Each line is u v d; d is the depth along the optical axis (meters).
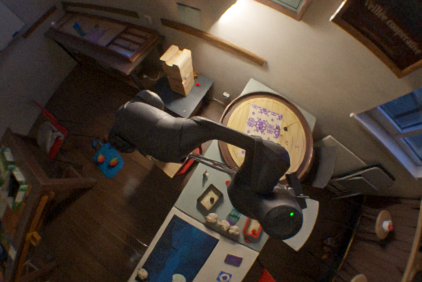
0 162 0.675
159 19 0.913
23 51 1.002
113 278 1.211
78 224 1.332
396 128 0.634
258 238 0.781
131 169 1.542
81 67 1.860
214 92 1.577
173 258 0.727
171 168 0.990
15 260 0.556
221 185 0.848
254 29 0.675
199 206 0.813
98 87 1.782
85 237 1.303
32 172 0.752
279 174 0.254
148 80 1.533
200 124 0.266
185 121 0.271
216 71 1.215
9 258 0.538
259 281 0.809
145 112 0.262
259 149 0.255
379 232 0.847
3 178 0.658
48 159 1.483
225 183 0.852
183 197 0.820
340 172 1.270
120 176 1.515
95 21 1.108
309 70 0.709
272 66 0.847
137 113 0.258
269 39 0.684
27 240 0.687
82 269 1.190
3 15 0.573
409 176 0.716
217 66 1.145
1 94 0.960
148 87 1.511
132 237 1.362
